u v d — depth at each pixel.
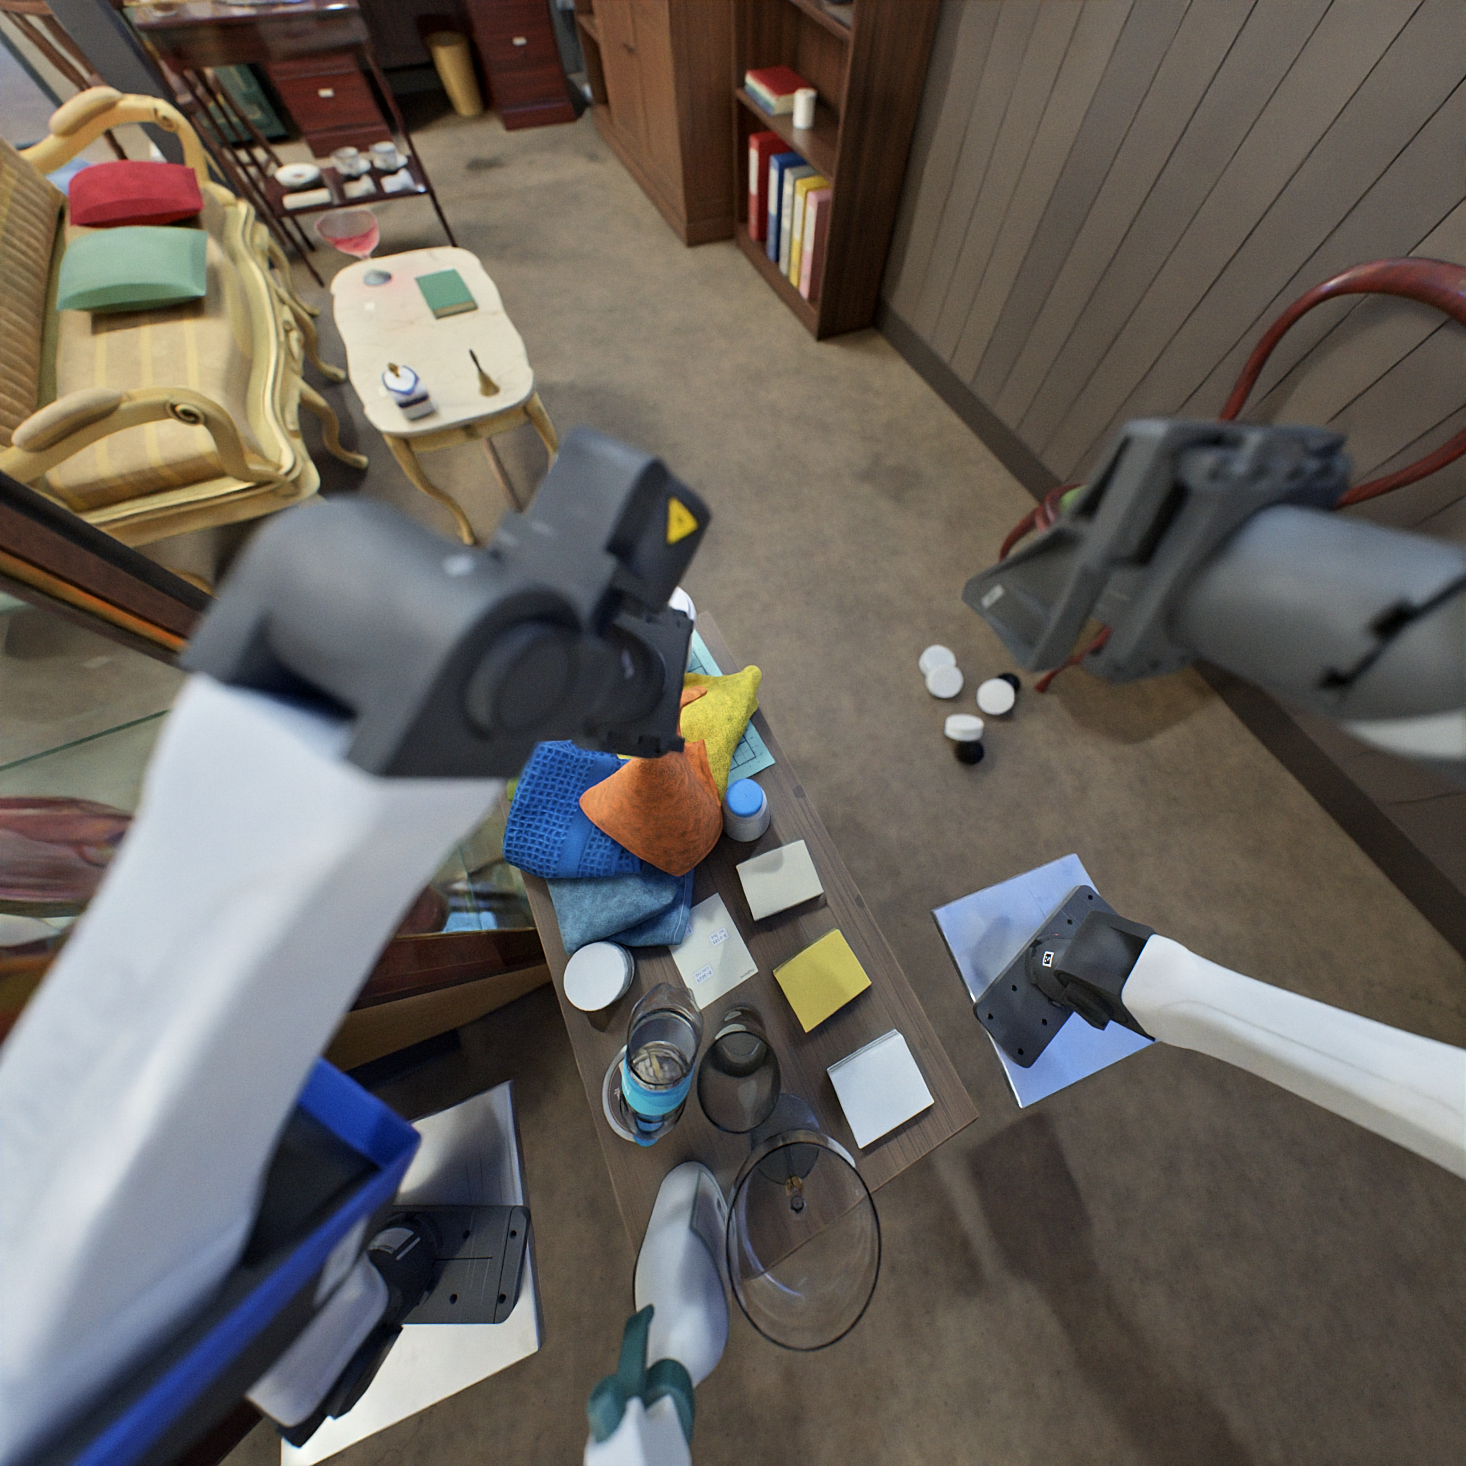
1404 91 0.894
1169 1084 1.172
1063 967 0.419
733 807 0.485
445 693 0.120
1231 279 1.193
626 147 2.747
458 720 0.128
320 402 1.626
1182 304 1.294
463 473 1.857
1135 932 0.400
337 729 0.133
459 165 2.793
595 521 0.177
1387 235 0.971
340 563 0.122
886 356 2.255
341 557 0.123
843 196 1.828
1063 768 1.483
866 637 1.640
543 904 0.542
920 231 1.911
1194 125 1.146
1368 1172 1.121
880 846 1.367
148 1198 0.120
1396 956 1.310
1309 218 1.049
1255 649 0.164
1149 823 1.426
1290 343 1.148
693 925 0.540
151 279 1.375
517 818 0.507
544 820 0.514
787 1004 0.514
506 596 0.124
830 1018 0.510
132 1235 0.120
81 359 1.357
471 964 0.499
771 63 2.055
